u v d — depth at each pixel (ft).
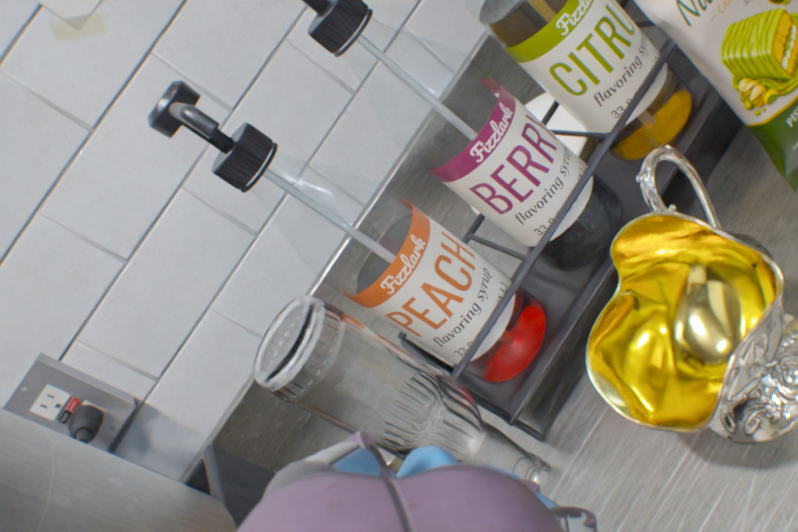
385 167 2.595
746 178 1.526
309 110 2.429
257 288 2.488
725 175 1.582
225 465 1.110
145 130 2.220
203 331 2.439
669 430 1.057
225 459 1.133
